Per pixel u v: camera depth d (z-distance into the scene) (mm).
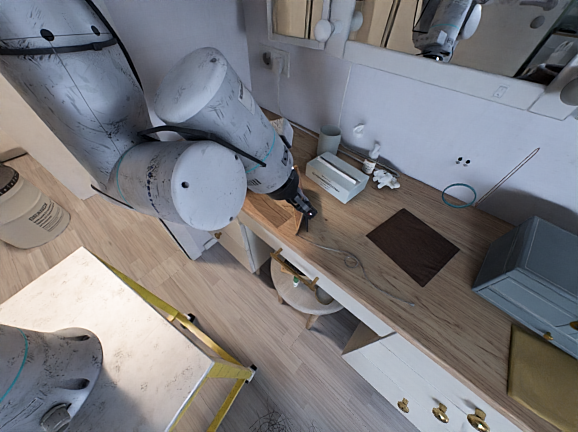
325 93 746
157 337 393
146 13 582
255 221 626
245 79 926
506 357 400
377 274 496
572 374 381
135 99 241
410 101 590
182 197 200
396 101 613
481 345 411
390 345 509
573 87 330
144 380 355
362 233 566
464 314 445
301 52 716
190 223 216
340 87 698
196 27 687
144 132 247
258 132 270
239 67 875
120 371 362
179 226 1068
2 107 1096
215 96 210
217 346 866
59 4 179
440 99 544
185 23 660
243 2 751
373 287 477
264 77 886
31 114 1182
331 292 559
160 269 1274
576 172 462
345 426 872
